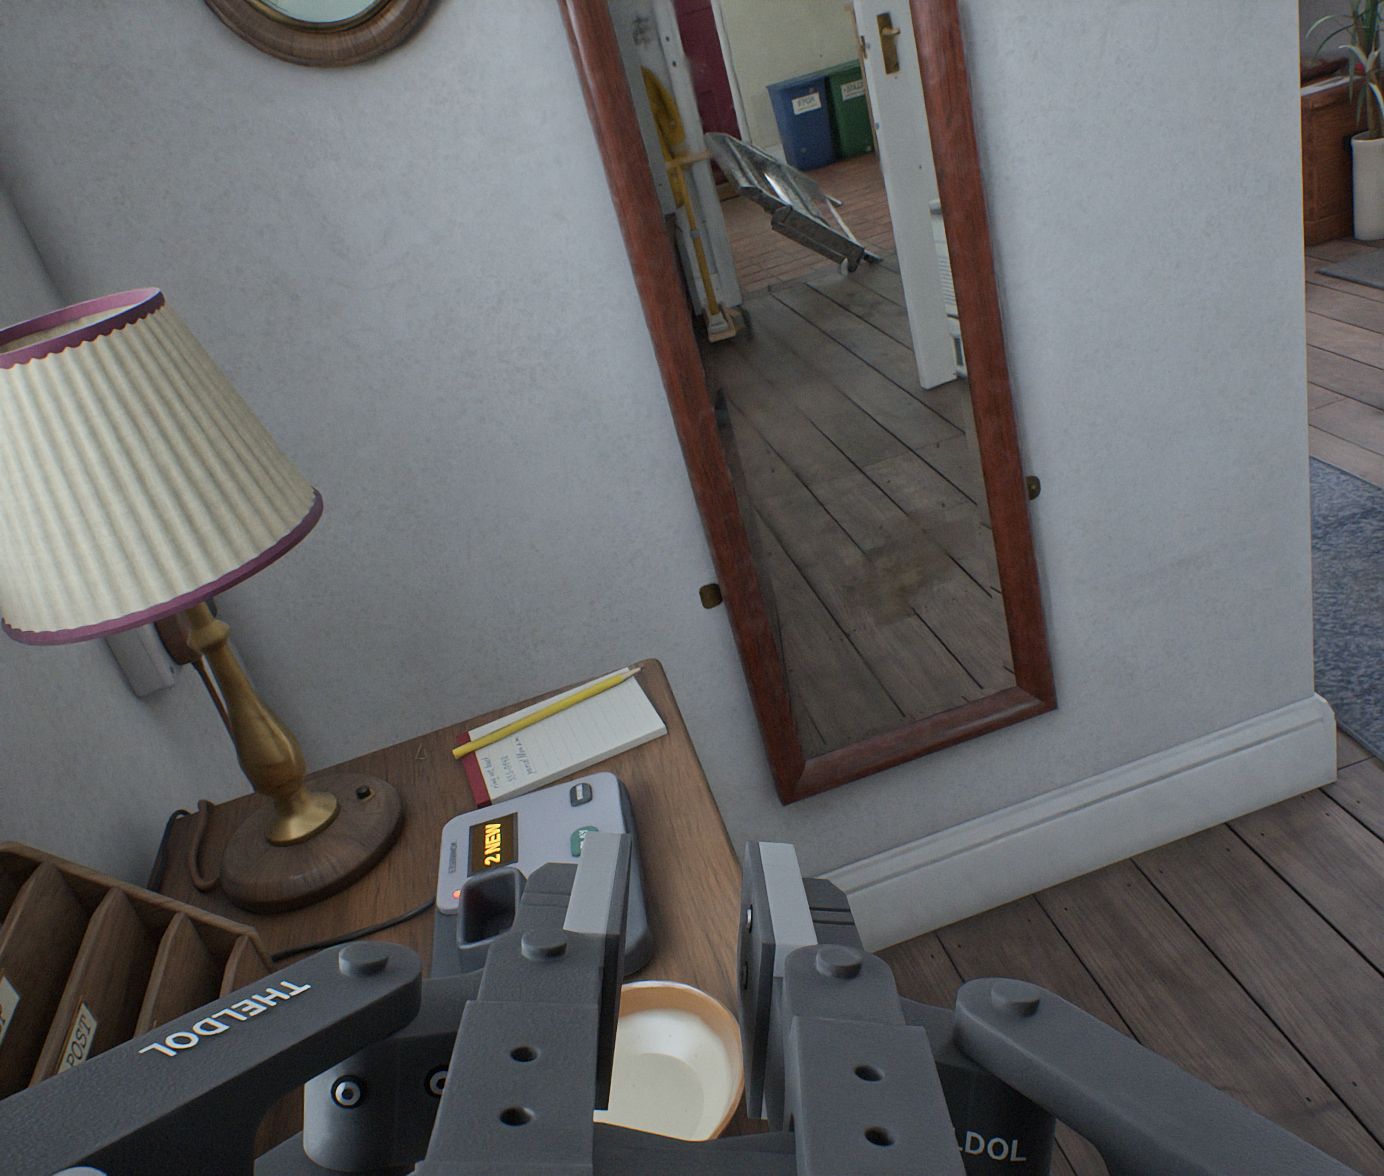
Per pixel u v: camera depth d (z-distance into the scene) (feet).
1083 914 5.599
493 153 3.994
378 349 4.163
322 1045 0.370
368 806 2.853
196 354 2.360
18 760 2.679
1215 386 4.969
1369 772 5.938
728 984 2.183
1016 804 5.629
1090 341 4.759
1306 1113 4.489
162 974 2.102
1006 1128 0.404
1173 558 5.269
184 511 2.256
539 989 0.404
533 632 4.724
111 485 2.193
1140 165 4.514
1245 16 4.376
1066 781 5.644
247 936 2.329
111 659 3.344
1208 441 5.068
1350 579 7.368
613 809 2.574
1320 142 12.483
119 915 2.186
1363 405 9.389
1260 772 5.809
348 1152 0.399
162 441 2.234
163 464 2.238
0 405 2.146
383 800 2.868
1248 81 4.477
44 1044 1.858
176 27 3.652
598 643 4.807
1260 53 4.444
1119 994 5.160
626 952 2.225
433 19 3.798
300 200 3.920
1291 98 4.541
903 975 5.546
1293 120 4.578
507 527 4.527
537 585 4.648
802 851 5.460
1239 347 4.920
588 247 4.184
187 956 2.222
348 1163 0.399
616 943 0.458
